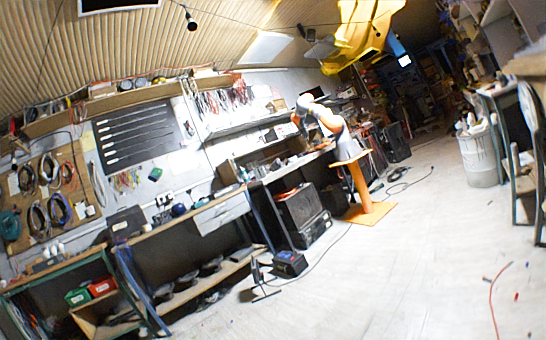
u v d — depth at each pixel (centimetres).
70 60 102.7
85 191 142.0
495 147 89.2
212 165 223.0
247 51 230.2
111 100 155.4
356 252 137.8
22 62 64.2
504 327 21.0
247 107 271.7
